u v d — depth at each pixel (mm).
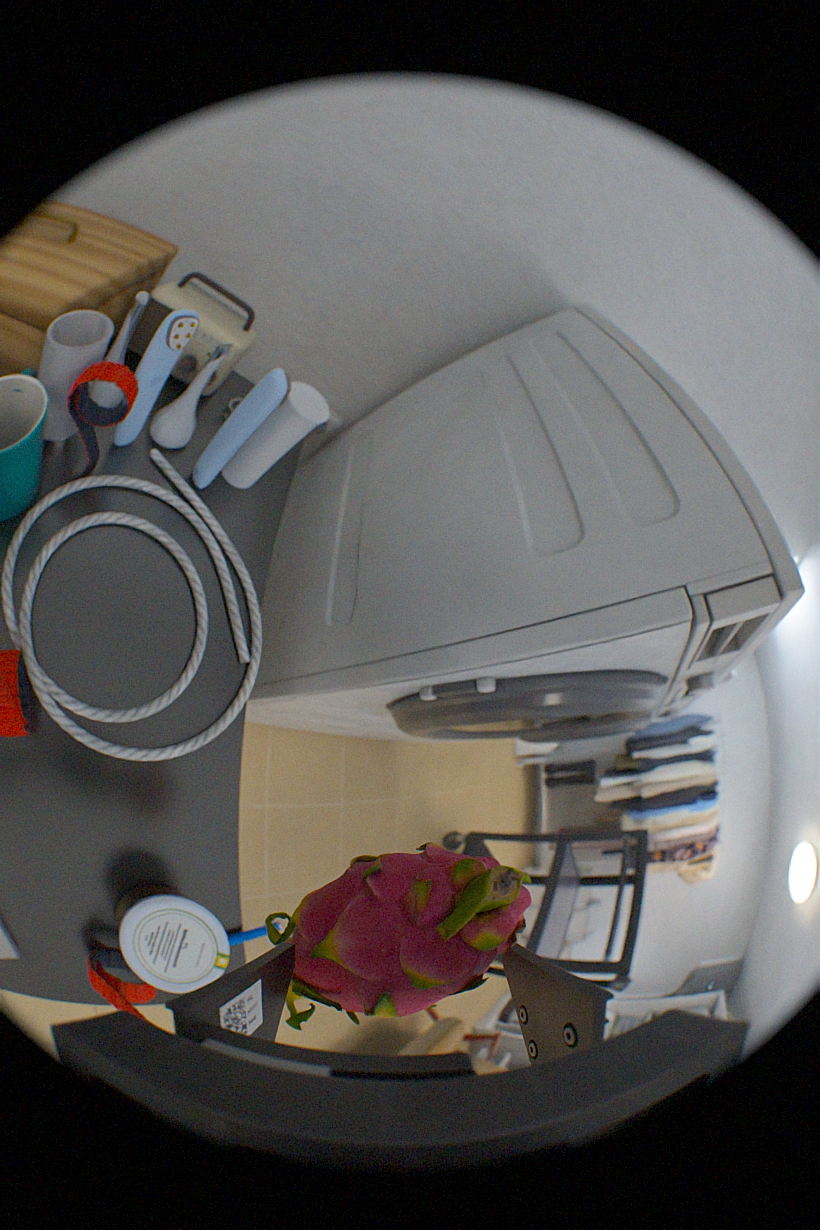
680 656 292
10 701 99
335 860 1089
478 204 232
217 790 259
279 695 516
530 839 1347
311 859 1015
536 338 404
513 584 318
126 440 229
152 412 263
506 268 349
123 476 238
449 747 1859
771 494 661
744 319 235
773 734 1474
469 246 316
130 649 229
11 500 128
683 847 1446
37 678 148
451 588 365
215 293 365
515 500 344
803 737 992
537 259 318
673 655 288
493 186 191
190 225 206
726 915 1159
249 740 987
